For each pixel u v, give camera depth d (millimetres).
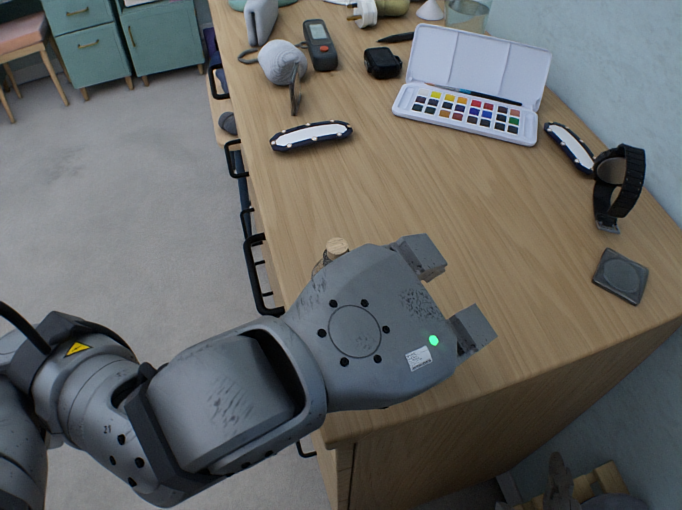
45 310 1462
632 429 621
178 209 1750
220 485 1140
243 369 188
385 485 635
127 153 1968
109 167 1912
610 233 462
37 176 1891
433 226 467
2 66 2271
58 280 1541
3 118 2202
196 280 1546
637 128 510
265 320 213
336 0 803
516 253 446
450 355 240
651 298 411
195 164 1912
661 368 548
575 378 486
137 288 1524
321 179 509
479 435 552
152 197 1793
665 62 441
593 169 469
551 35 613
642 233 463
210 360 183
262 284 1537
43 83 2405
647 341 482
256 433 178
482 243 453
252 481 1149
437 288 421
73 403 224
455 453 599
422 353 230
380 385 216
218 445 171
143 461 192
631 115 514
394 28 742
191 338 1410
